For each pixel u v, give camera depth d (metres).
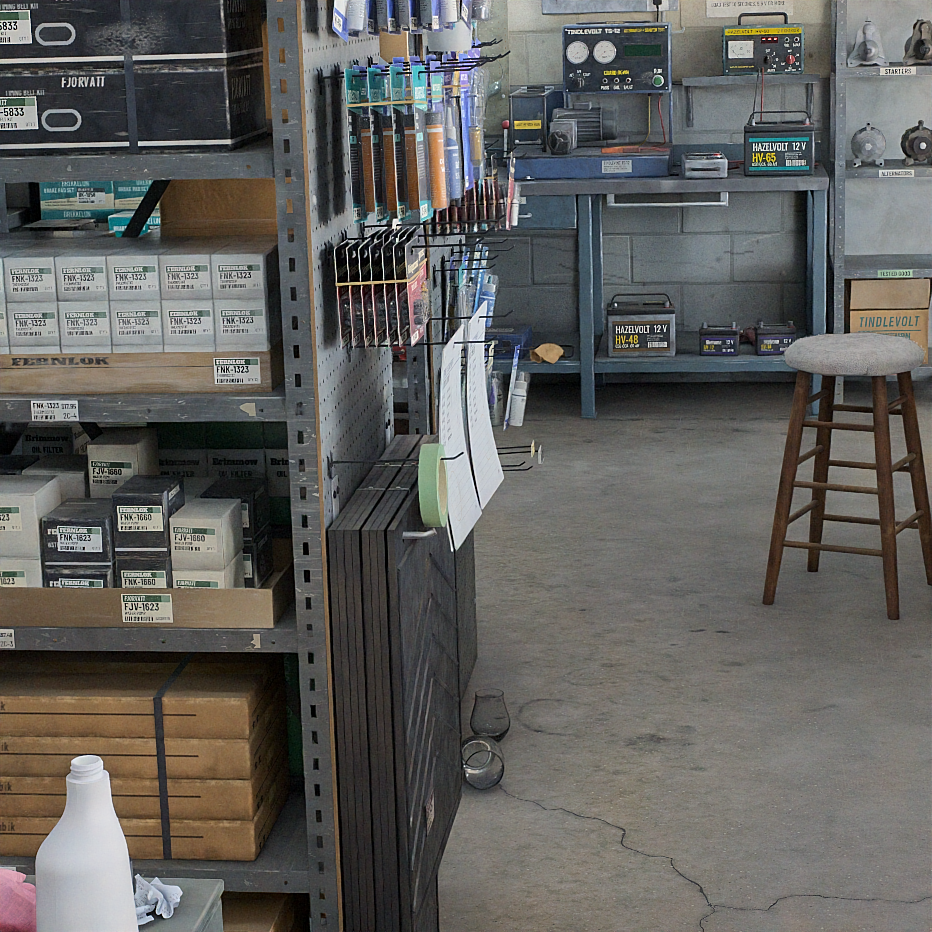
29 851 3.049
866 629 5.473
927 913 3.825
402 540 2.918
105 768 3.007
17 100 2.800
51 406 2.865
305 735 2.925
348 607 2.880
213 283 2.843
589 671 5.209
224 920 3.062
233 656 3.147
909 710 4.869
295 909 3.193
